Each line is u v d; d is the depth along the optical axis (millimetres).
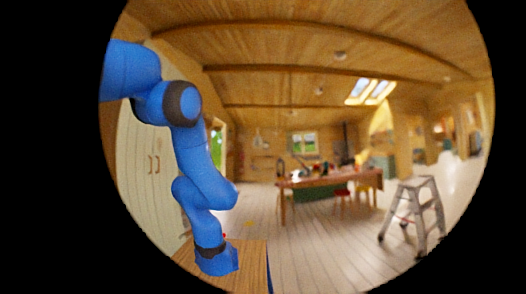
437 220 687
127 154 492
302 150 5202
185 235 911
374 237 1129
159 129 873
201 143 337
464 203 814
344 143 5459
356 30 1405
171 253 503
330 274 687
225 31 1402
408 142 3593
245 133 5044
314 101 4012
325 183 1969
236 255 364
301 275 708
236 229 1481
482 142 2750
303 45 1882
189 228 1071
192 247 335
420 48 1549
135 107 203
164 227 614
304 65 2762
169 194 847
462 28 776
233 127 4815
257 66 2693
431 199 857
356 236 1247
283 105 4067
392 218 1018
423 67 2289
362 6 998
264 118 4657
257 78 3048
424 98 4399
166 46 1361
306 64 2698
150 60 174
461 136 2764
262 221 1810
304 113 4567
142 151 647
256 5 1034
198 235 276
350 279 572
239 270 281
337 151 5185
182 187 325
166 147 943
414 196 851
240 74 2890
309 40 1717
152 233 442
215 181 350
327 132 5531
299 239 1337
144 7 638
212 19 1142
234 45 1784
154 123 223
